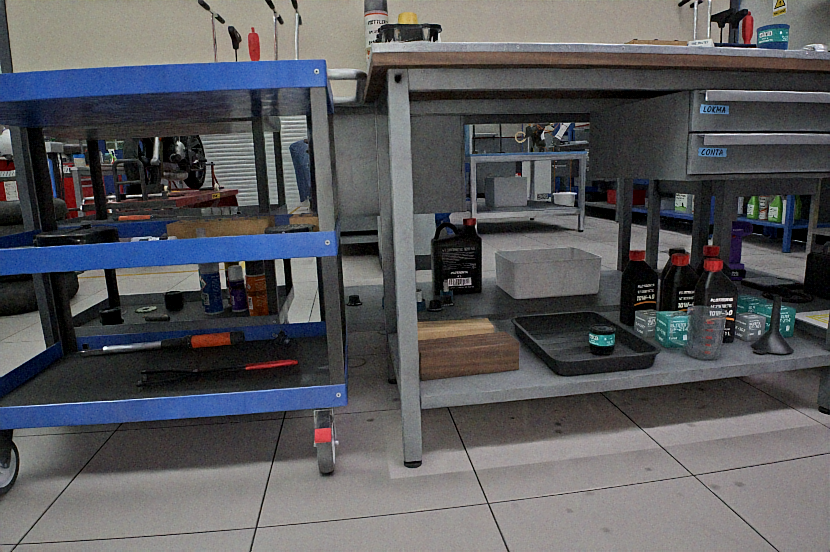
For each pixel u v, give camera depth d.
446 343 1.232
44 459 1.200
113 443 1.276
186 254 0.996
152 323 1.597
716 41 1.583
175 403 1.050
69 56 1.363
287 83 0.959
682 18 1.555
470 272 1.972
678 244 4.031
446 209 1.645
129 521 0.976
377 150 1.457
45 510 1.008
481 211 4.813
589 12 1.518
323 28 1.435
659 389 1.481
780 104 1.085
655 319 1.411
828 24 3.565
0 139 3.932
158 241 0.984
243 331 1.497
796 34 3.858
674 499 0.987
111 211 7.180
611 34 1.538
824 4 3.577
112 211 7.439
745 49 1.021
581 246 4.092
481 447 1.217
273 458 1.201
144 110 1.155
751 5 4.289
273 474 1.133
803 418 1.262
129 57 1.385
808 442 1.152
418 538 0.918
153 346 1.451
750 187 1.840
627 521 0.934
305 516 0.988
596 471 1.098
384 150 1.458
